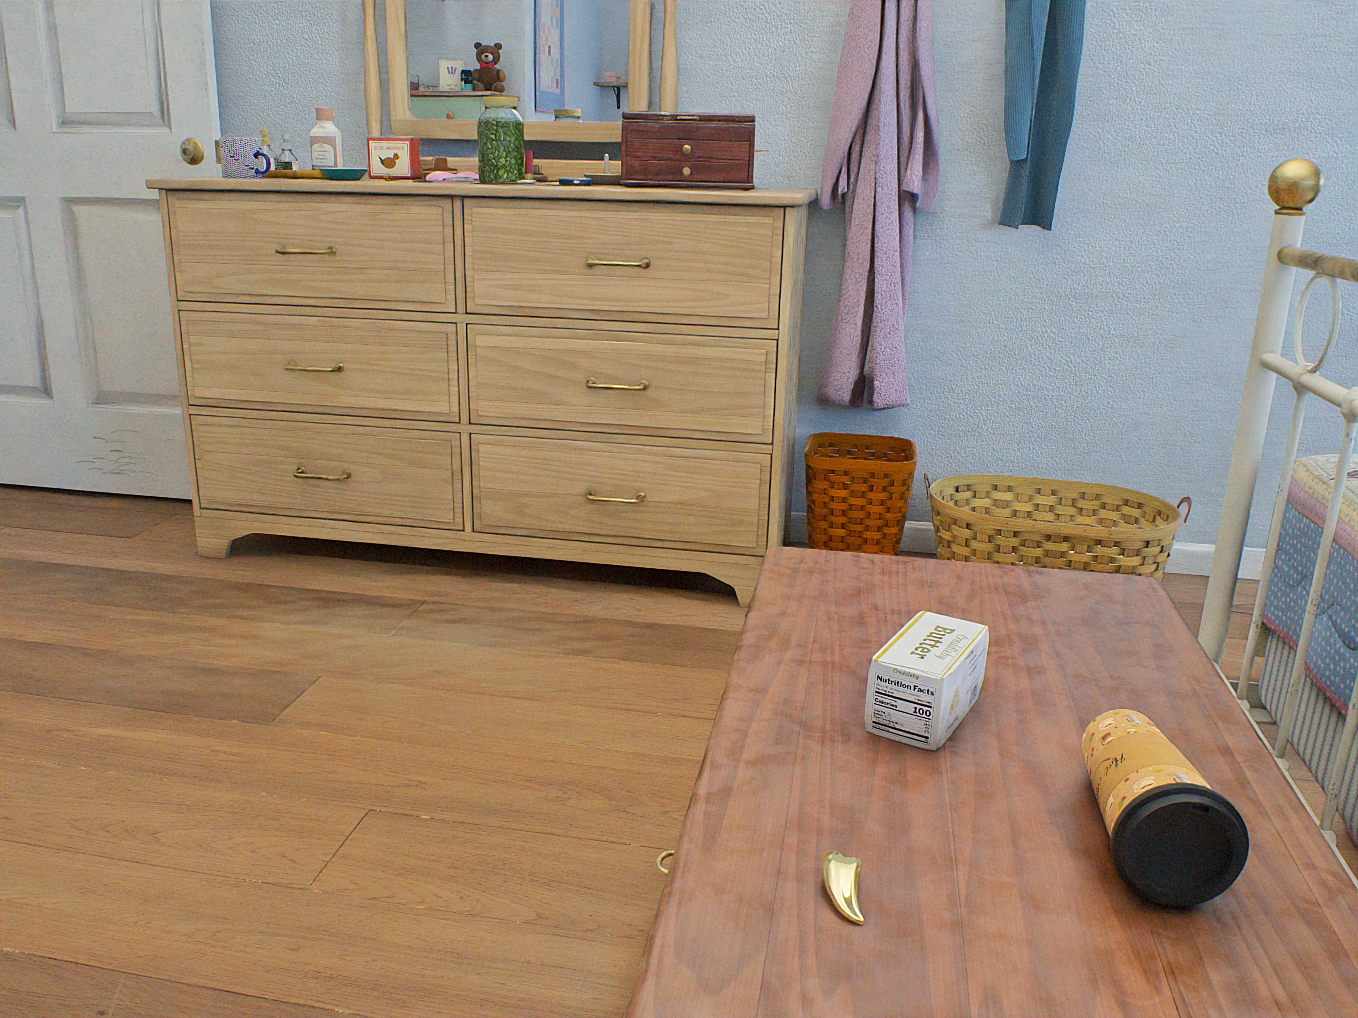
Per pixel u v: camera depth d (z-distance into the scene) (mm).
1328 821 1036
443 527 2412
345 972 1267
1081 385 2529
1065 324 2495
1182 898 664
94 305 2800
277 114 2671
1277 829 759
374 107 2533
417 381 2315
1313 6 2213
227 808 1577
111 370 2849
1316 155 2296
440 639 2153
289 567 2501
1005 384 2560
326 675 1991
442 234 2209
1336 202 2316
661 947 633
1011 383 2557
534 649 2122
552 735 1809
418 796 1625
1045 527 2250
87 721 1803
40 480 2991
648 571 2535
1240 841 651
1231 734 888
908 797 791
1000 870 710
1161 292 2437
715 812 767
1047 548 2270
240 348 2365
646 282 2165
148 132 2633
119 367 2842
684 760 1745
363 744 1763
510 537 2392
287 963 1278
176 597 2314
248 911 1364
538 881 1442
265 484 2455
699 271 2140
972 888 691
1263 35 2246
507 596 2371
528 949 1315
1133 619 1114
